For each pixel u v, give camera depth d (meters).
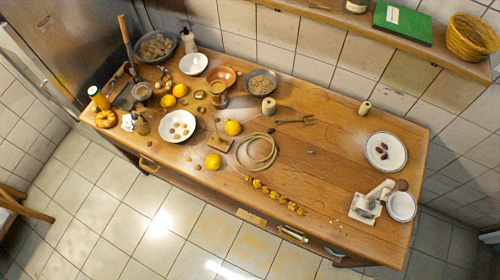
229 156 1.144
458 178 1.376
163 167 1.232
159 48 1.383
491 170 1.178
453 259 1.639
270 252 1.741
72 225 1.838
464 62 0.676
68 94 1.227
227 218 1.855
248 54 1.369
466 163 1.243
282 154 1.141
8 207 1.410
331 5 0.786
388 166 1.090
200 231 1.817
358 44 1.011
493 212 1.458
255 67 1.369
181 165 1.130
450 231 1.733
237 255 1.738
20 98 1.657
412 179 1.068
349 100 1.261
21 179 1.882
